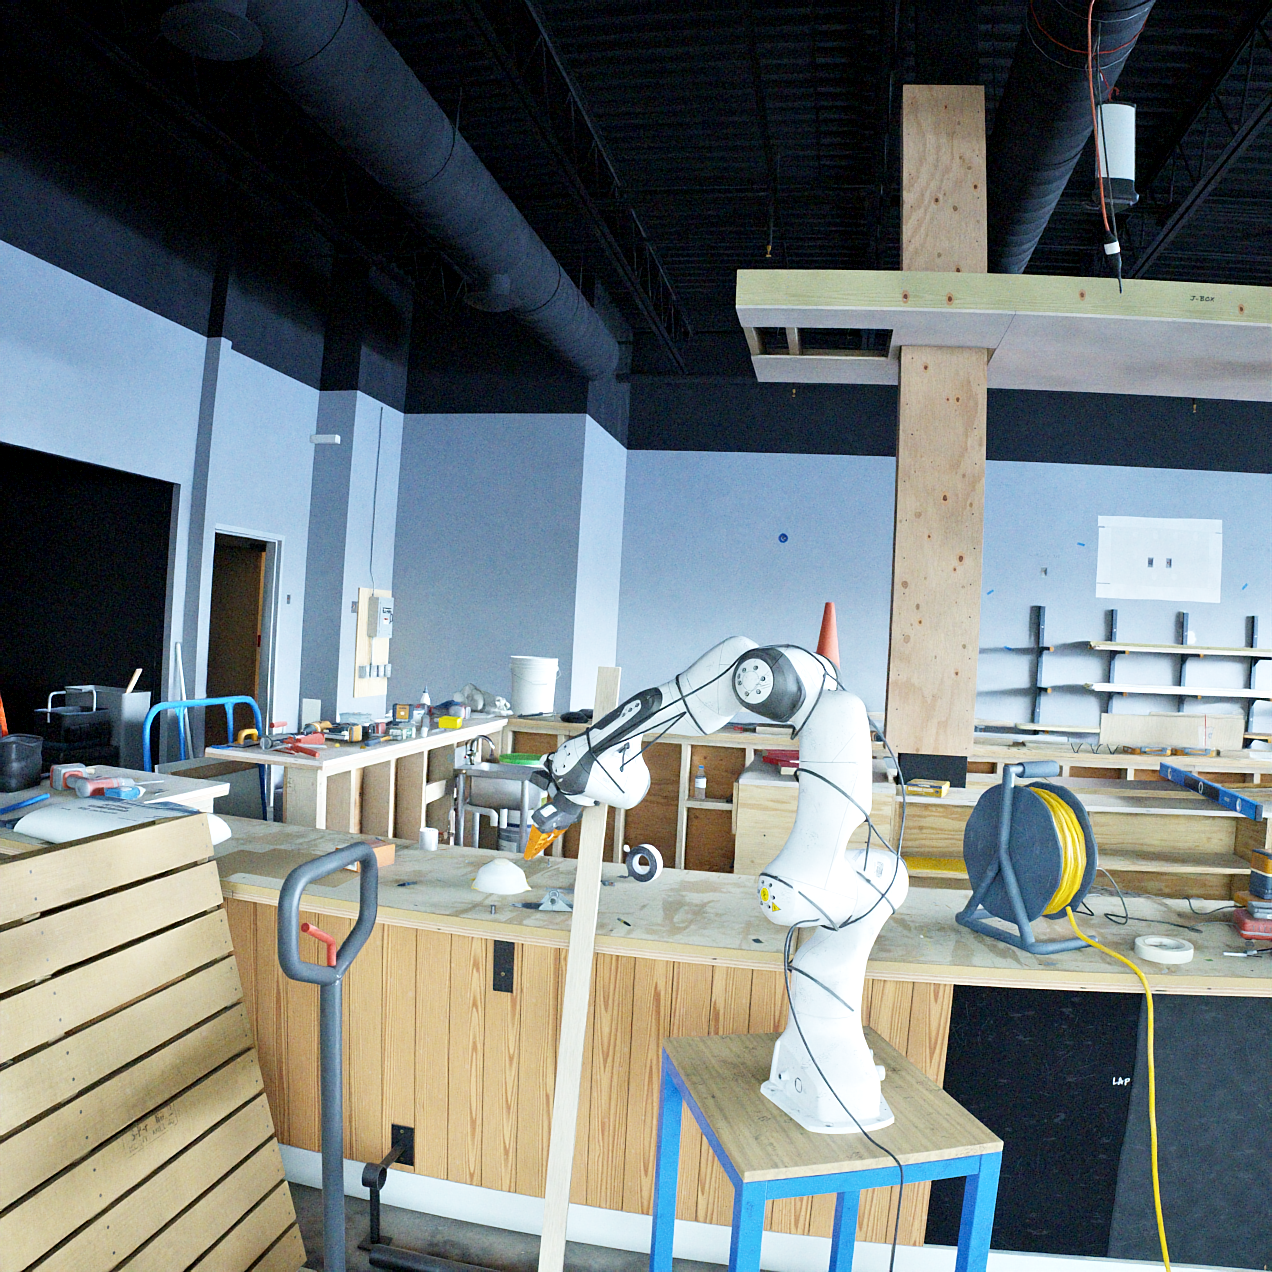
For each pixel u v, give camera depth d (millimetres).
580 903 1876
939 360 3945
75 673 6335
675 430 10019
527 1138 2281
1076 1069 2072
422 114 4155
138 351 5689
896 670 3938
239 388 6804
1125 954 1801
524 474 8535
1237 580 8964
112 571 6300
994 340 3799
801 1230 2152
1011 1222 2081
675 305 9082
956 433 3924
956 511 3915
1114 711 9147
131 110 5364
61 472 6414
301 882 1242
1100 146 3082
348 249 7938
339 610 7829
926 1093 1467
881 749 5668
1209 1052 2012
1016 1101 2093
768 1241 2163
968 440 3915
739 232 7385
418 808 4913
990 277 3481
